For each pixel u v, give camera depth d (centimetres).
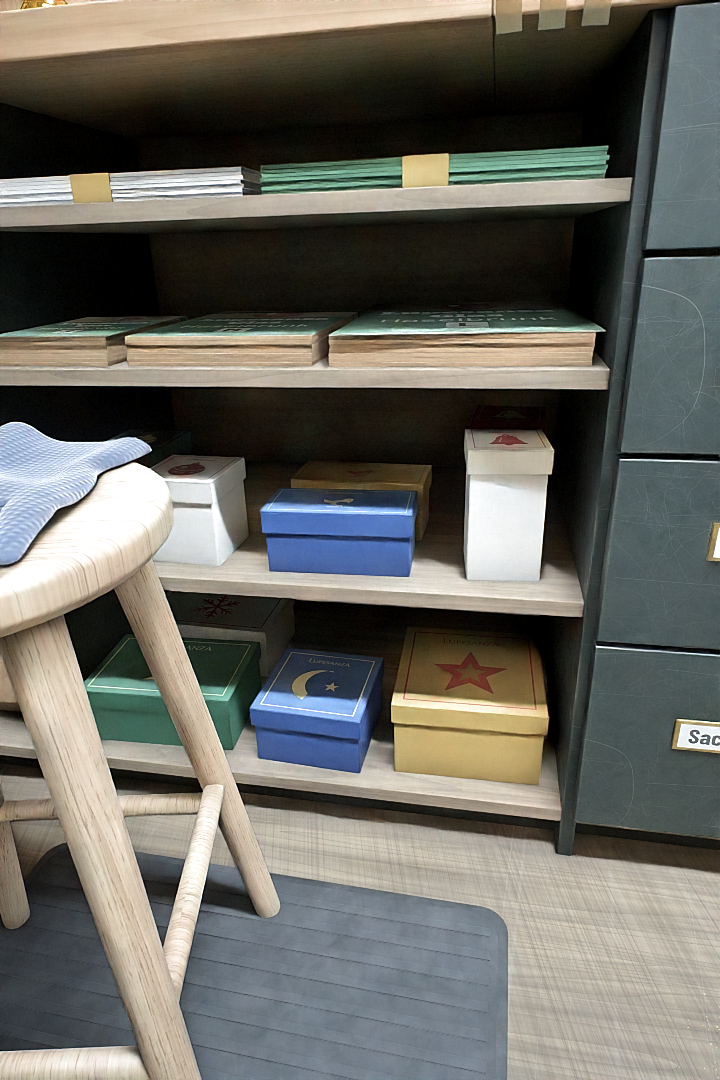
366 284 106.5
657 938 73.6
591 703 72.7
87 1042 65.3
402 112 90.0
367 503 78.1
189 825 90.0
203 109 84.0
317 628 121.9
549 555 81.9
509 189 57.5
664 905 77.2
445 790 85.0
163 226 78.7
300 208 61.1
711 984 69.0
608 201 56.5
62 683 37.8
